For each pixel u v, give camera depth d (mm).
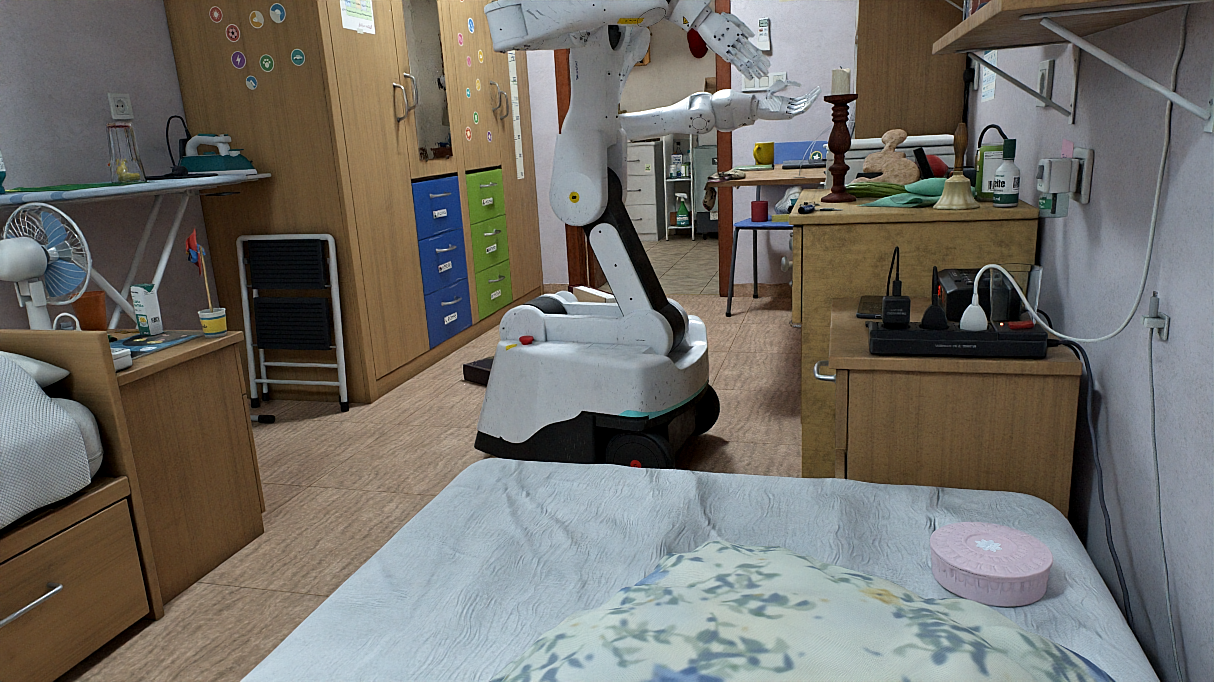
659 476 1235
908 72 2557
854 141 2343
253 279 3023
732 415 2750
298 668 839
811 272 1686
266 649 1631
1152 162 1035
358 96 2971
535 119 4619
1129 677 770
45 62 2485
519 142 4447
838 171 1841
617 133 2269
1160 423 992
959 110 2546
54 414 1532
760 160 3489
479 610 905
